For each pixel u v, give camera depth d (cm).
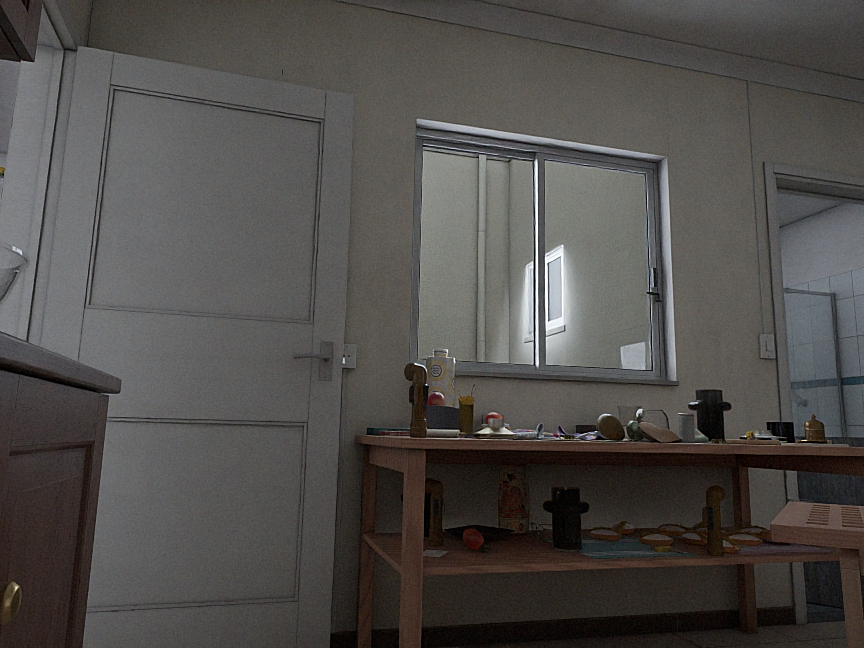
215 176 227.6
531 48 291.1
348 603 233.0
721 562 197.5
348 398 244.7
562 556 194.2
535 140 288.2
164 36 247.8
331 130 242.0
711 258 299.1
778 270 306.7
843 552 112.7
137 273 215.0
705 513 205.4
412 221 262.9
